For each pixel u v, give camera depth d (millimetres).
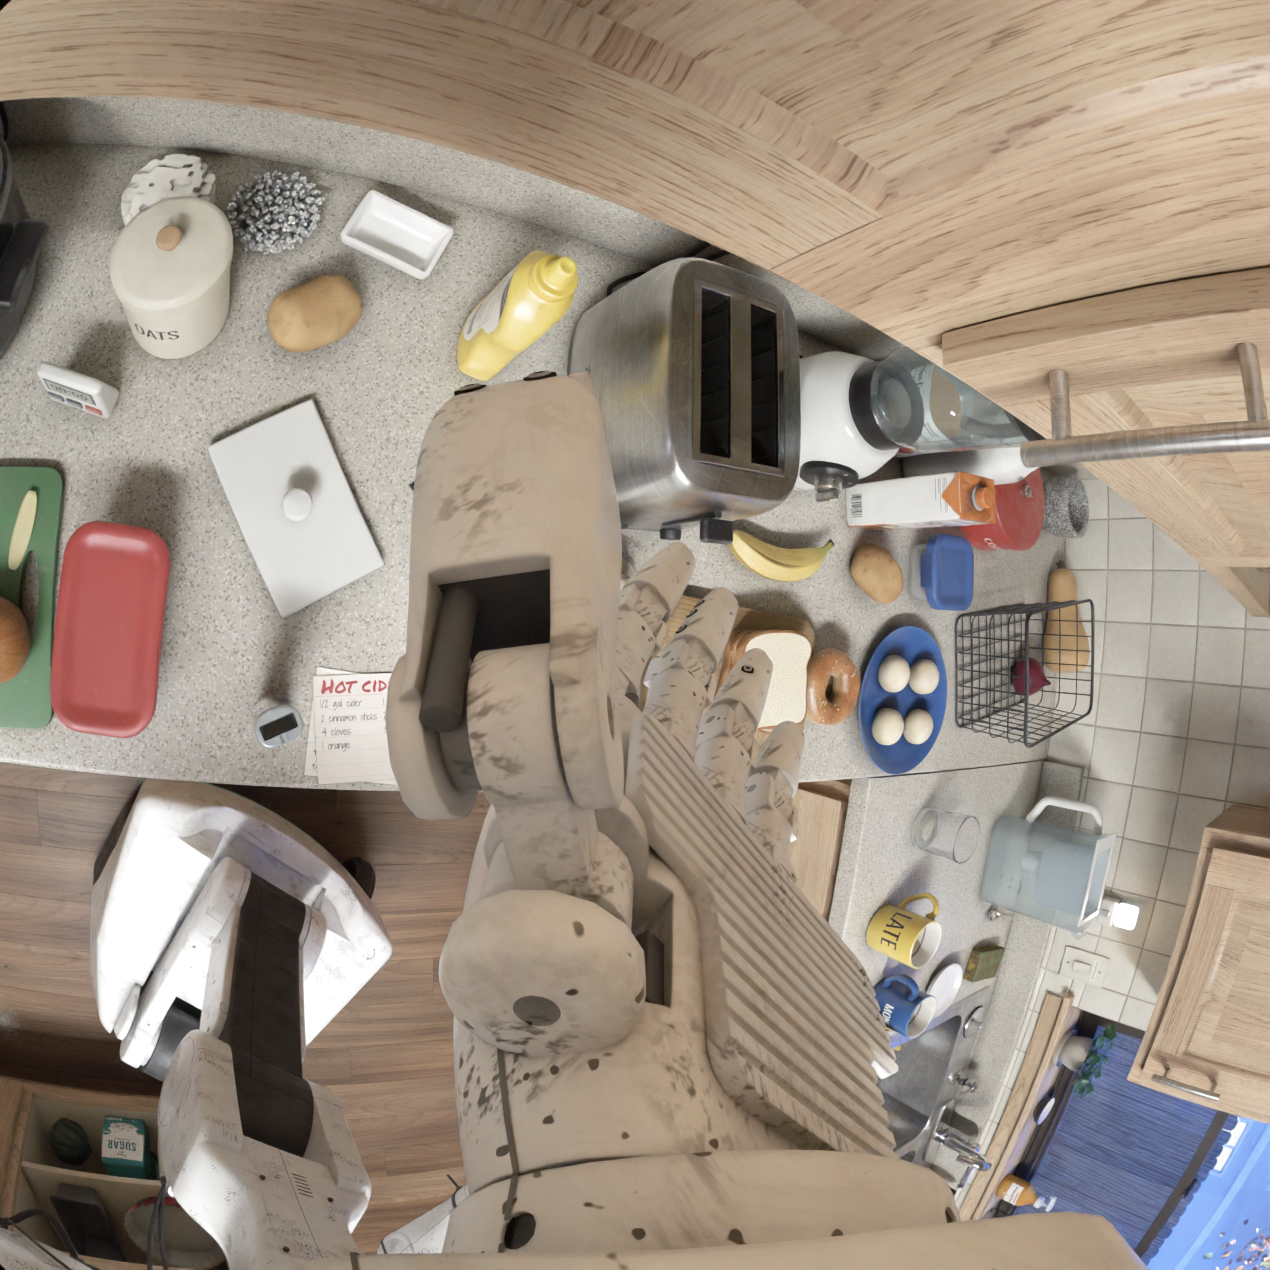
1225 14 55
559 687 52
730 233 209
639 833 72
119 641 447
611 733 60
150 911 920
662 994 62
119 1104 1004
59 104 319
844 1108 66
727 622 199
